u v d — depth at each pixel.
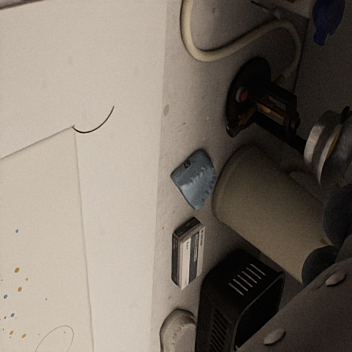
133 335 0.631
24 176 0.390
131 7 0.397
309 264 0.106
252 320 0.822
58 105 0.385
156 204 0.542
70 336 0.529
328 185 0.531
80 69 0.386
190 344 0.792
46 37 0.351
